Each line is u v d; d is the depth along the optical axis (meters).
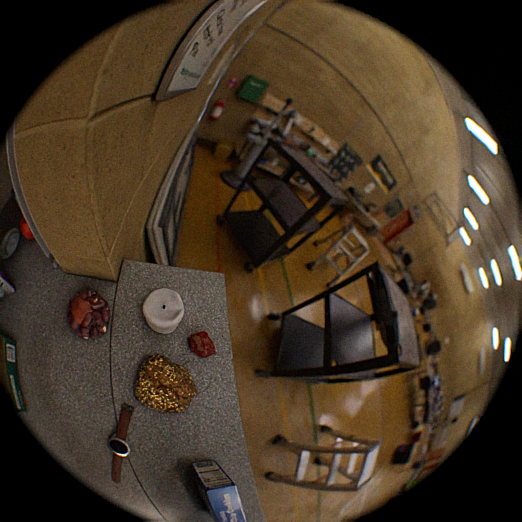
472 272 4.834
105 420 0.131
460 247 6.054
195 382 0.270
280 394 1.163
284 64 1.357
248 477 0.164
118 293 0.278
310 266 2.198
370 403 1.526
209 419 0.236
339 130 2.513
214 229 1.752
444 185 3.293
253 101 1.940
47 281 0.181
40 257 0.181
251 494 0.122
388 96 1.443
